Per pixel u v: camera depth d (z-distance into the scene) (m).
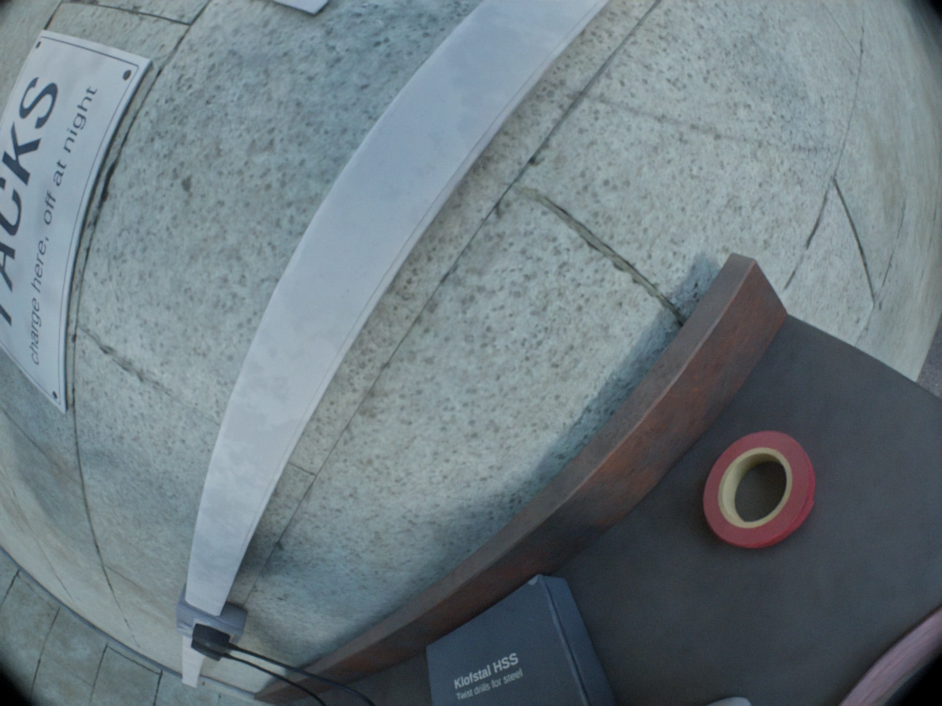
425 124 0.137
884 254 0.237
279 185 0.165
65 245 0.141
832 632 0.056
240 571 0.272
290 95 0.148
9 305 0.138
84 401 0.187
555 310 0.208
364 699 0.266
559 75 0.159
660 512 0.196
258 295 0.185
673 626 0.135
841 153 0.186
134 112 0.128
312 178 0.167
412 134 0.138
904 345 0.323
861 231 0.219
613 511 0.213
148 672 0.469
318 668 0.311
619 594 0.180
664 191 0.189
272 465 0.189
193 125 0.142
